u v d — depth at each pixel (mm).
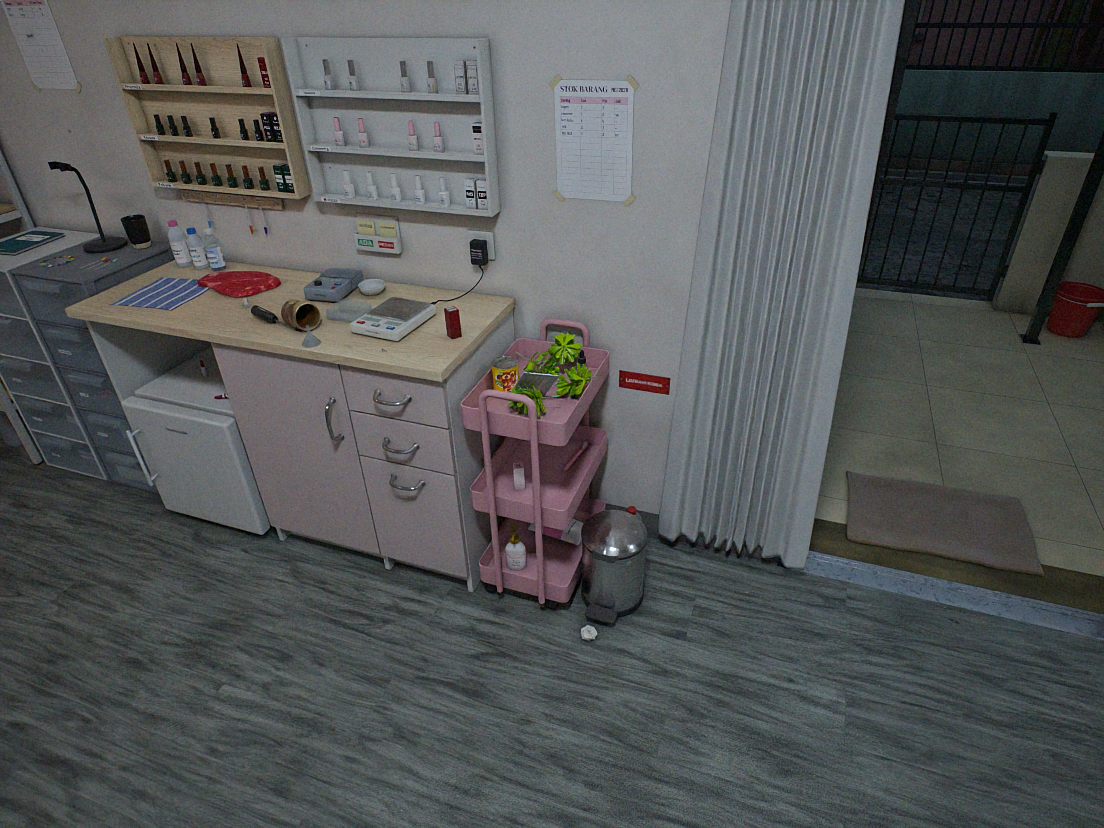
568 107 1778
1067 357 3455
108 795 1713
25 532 2538
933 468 2731
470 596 2230
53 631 2149
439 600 2218
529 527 2351
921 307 3987
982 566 2286
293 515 2330
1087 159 3425
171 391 2350
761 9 1449
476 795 1692
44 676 2011
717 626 2106
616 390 2184
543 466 2188
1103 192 3473
